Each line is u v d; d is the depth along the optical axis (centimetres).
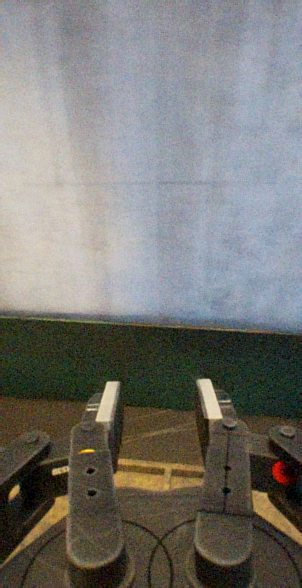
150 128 31.4
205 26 27.5
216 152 31.9
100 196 34.9
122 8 27.4
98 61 29.3
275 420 43.9
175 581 8.0
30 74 30.3
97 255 38.2
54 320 40.1
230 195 33.6
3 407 45.7
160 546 8.9
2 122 32.4
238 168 32.4
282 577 8.0
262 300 39.0
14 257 39.3
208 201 34.1
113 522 8.6
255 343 38.9
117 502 9.5
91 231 36.8
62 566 8.4
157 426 43.2
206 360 40.8
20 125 32.4
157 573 8.2
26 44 29.2
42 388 45.7
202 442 15.5
